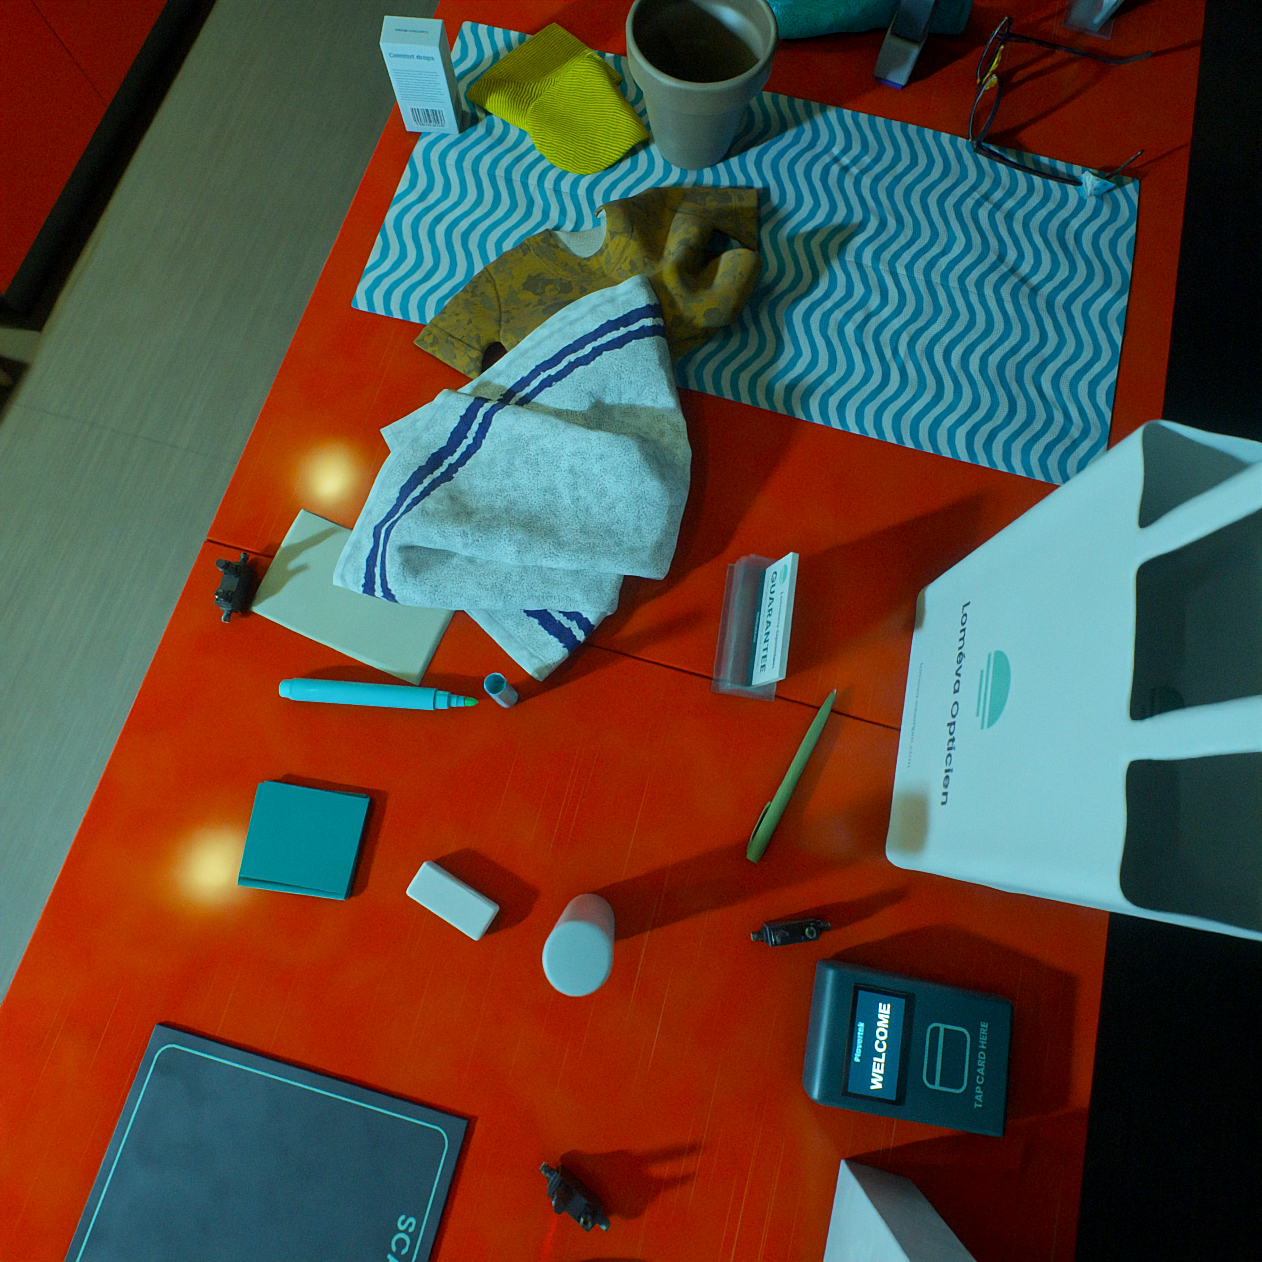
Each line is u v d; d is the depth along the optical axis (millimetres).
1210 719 249
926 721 495
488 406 564
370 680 542
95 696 1432
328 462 583
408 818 519
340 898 501
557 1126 475
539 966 497
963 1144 476
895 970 500
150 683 539
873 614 560
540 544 526
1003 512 582
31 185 1497
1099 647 320
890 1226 395
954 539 576
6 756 1402
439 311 616
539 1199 465
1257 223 1739
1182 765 385
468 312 608
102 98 1602
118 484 1539
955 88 683
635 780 528
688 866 514
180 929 499
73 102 1538
